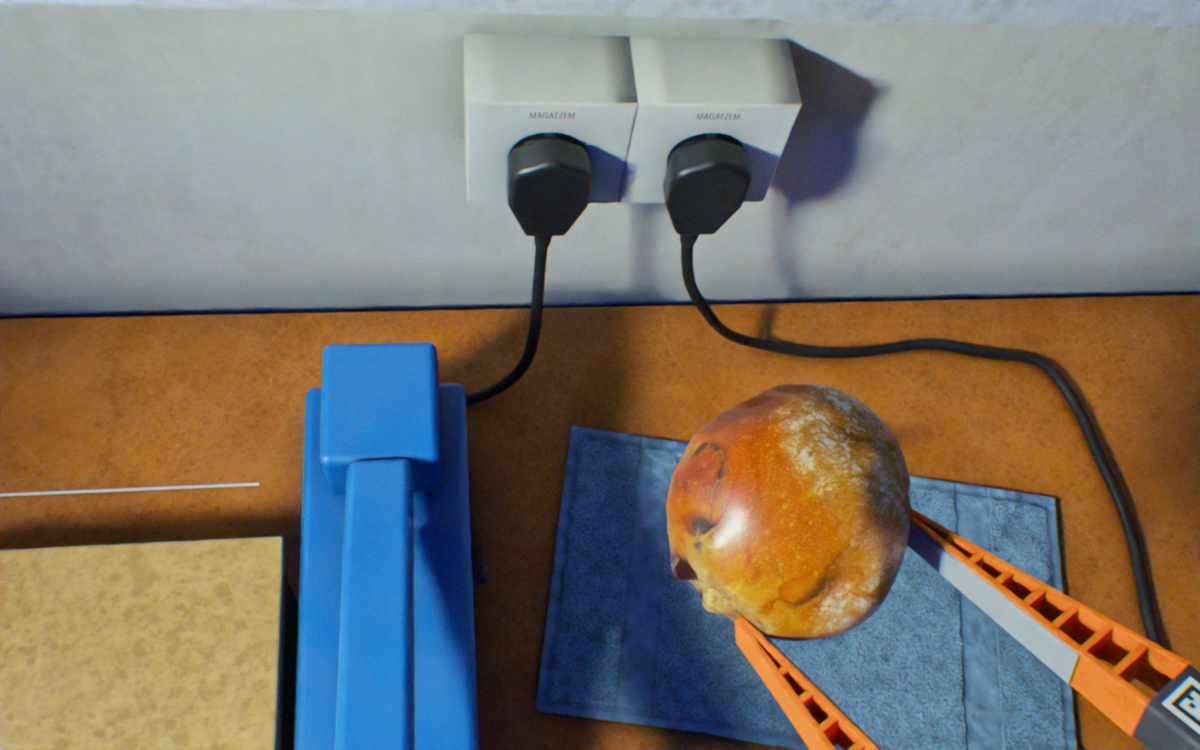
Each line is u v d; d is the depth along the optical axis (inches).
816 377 30.24
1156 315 32.58
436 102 23.41
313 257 28.11
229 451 27.27
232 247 27.39
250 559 23.05
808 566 15.98
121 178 24.65
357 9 8.36
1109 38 23.62
